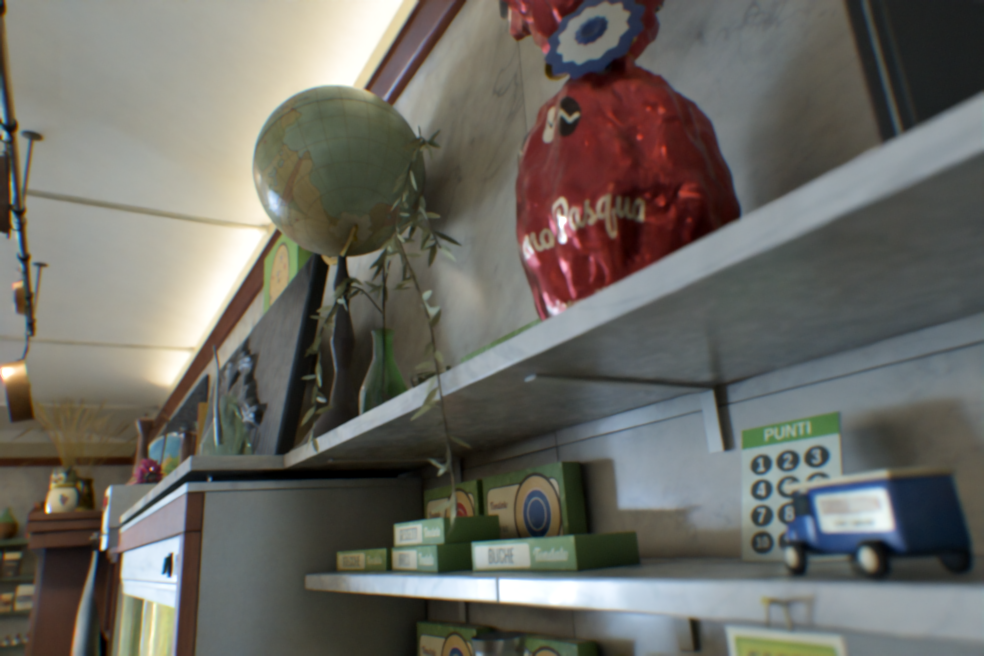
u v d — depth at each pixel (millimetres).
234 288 3352
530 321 1083
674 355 600
